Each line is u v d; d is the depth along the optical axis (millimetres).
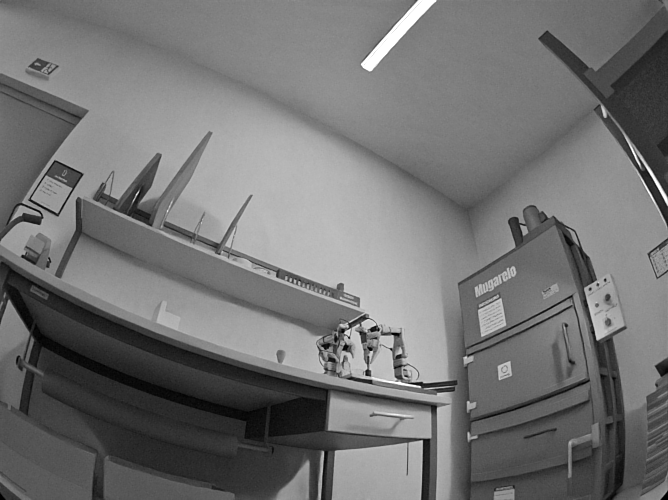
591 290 1684
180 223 1921
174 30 2452
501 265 2390
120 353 1033
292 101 3051
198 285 1800
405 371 1443
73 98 1832
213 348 879
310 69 2793
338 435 1035
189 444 968
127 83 2175
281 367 958
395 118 3131
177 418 1372
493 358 2133
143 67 2344
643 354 1624
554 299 1889
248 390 1160
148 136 2074
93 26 2230
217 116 2523
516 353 1990
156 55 2493
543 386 1705
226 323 1781
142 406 1307
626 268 2027
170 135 2184
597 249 2341
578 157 2778
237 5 2318
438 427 2145
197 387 1234
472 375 2219
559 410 1511
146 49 2463
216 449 1005
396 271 2724
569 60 749
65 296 725
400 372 1414
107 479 582
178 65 2578
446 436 2136
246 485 1349
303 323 2043
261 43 2603
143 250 1597
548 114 2862
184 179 1757
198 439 987
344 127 3248
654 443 887
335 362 1538
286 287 1755
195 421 1412
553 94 2682
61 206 1507
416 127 3188
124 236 1519
